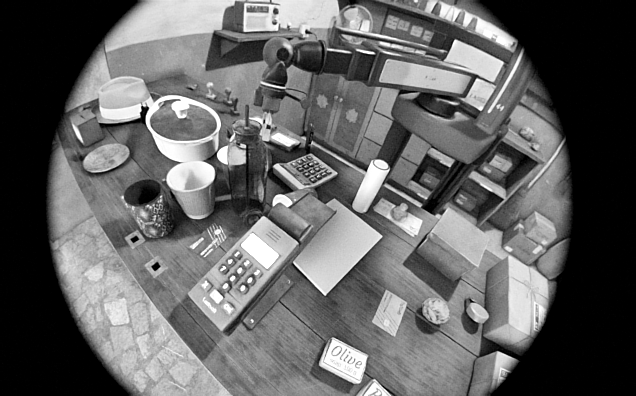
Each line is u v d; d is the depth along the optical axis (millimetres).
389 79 592
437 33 806
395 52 557
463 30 728
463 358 419
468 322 476
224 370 351
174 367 960
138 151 672
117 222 496
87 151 634
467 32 721
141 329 1035
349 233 584
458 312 491
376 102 1827
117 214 510
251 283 343
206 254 487
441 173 2092
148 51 936
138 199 467
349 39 1812
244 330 401
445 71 621
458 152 701
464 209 1980
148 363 943
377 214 663
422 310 464
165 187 555
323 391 354
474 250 509
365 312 462
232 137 661
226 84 1401
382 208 681
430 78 626
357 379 352
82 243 1254
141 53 916
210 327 393
